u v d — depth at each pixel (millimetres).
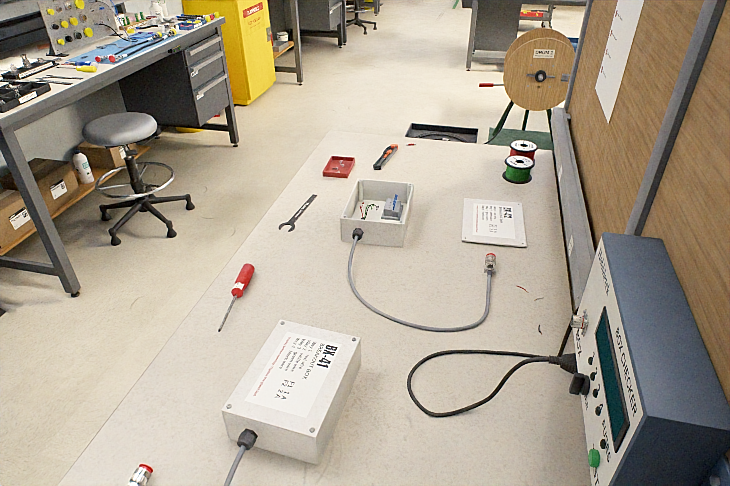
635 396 447
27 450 1766
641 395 436
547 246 1194
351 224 1183
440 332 968
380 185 1335
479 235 1218
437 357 917
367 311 1017
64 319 2300
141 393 857
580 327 654
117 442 781
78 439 1799
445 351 920
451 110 4385
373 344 944
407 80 5065
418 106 4470
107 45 2734
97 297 2422
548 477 730
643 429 428
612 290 560
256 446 771
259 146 3810
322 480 729
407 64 5515
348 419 812
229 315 1011
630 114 841
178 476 736
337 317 1004
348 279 1100
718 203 495
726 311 453
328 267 1135
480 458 755
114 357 2112
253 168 3514
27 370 2059
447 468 742
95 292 2452
